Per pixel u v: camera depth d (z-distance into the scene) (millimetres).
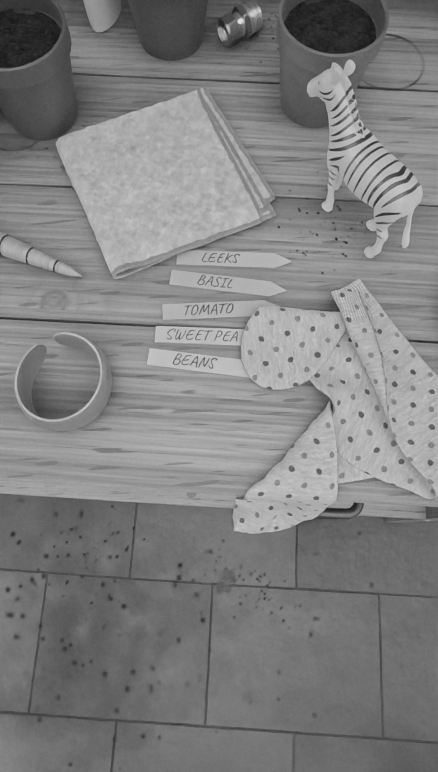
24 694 1084
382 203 357
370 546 1171
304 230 423
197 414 378
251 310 401
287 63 403
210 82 470
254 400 381
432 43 483
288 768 1044
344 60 375
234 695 1083
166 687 1088
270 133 453
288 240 421
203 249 418
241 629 1121
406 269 413
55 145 449
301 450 360
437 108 461
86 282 410
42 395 382
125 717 1071
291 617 1128
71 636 1117
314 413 378
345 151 361
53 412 379
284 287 408
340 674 1094
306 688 1087
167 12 425
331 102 352
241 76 472
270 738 1060
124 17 493
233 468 367
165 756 1051
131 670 1097
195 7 431
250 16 462
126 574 1154
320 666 1099
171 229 413
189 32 452
